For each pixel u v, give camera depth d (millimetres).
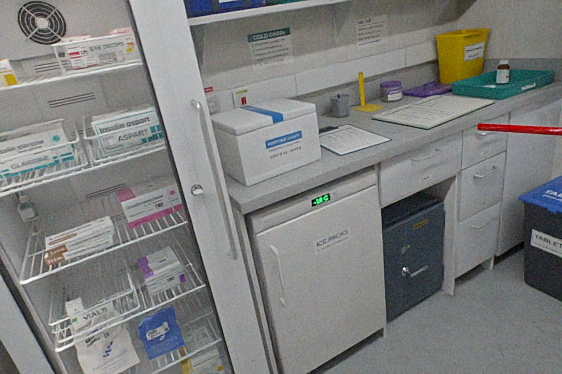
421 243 1696
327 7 1737
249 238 1254
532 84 1684
